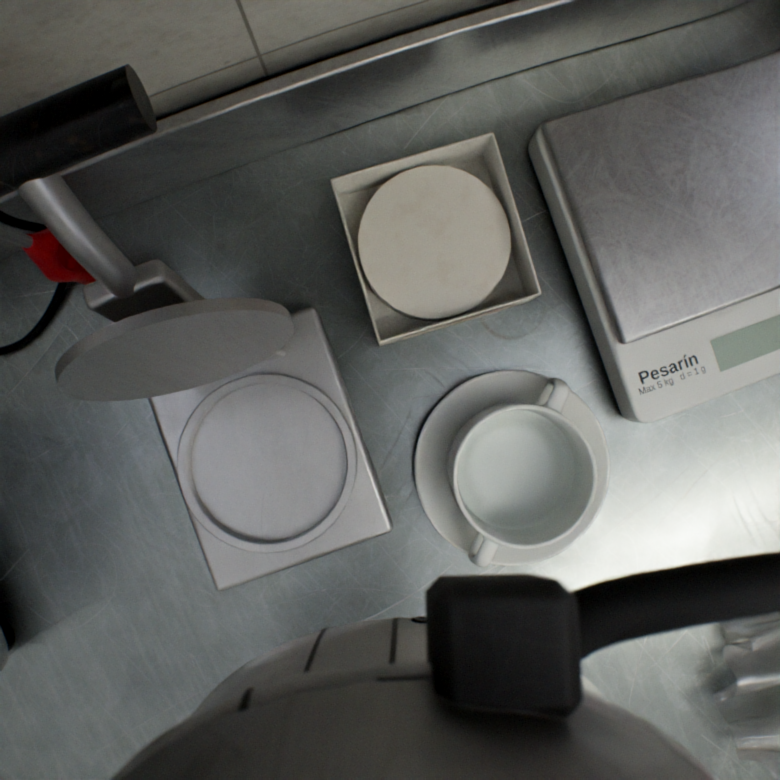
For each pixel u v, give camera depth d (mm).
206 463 492
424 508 501
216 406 492
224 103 422
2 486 523
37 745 523
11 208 439
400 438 522
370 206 492
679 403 481
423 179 492
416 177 492
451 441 514
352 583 522
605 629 51
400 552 522
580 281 498
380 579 522
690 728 521
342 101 468
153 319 299
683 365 481
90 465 523
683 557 521
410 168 501
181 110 457
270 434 492
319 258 522
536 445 507
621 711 54
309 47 433
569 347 521
